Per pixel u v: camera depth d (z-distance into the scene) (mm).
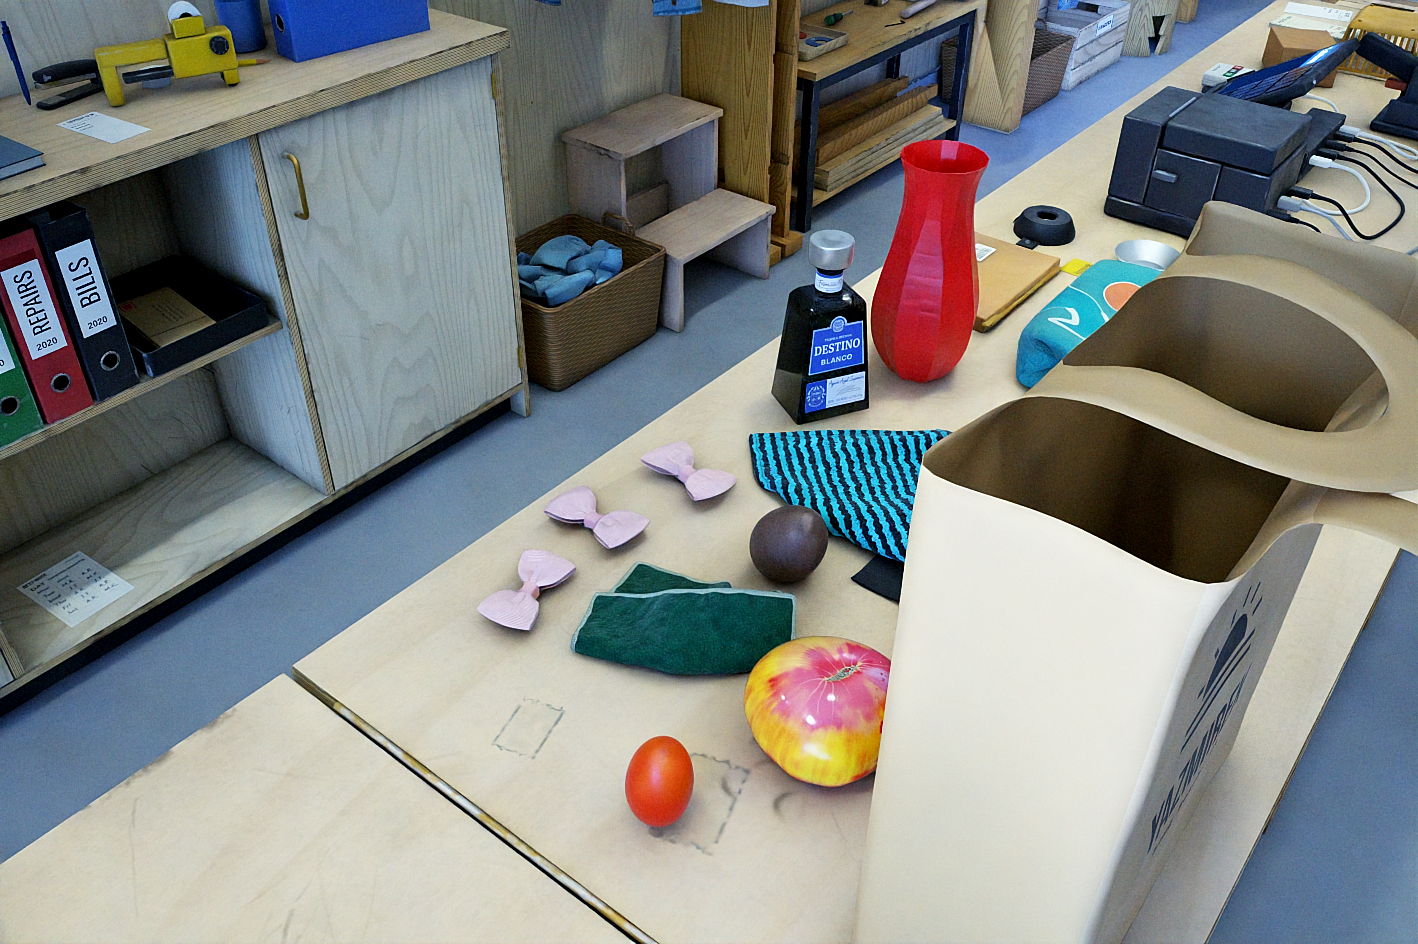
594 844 766
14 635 2087
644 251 3042
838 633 922
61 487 2311
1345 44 1680
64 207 1859
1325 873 1827
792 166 3692
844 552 999
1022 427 571
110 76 1919
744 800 795
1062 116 4445
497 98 2366
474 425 2759
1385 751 2021
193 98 1982
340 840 767
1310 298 555
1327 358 665
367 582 2351
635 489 1067
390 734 838
